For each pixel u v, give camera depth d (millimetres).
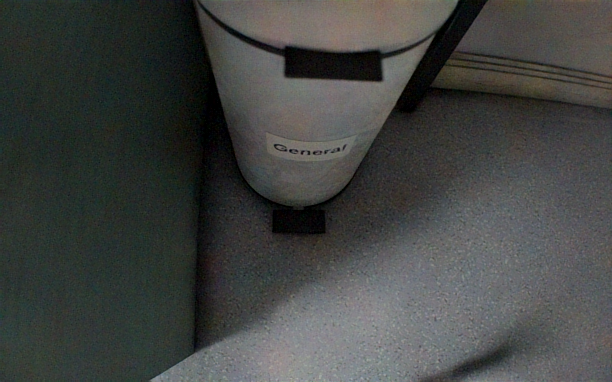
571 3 550
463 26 526
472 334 678
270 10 243
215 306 658
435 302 691
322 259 697
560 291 715
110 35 292
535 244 740
